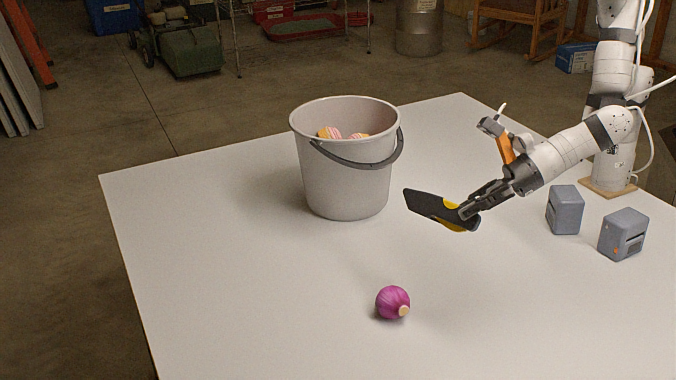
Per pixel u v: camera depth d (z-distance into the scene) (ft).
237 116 13.838
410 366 3.705
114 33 19.869
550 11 15.809
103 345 7.737
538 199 5.295
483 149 6.139
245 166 5.988
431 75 15.711
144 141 12.861
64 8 23.156
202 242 4.898
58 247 9.624
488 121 3.785
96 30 19.585
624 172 5.214
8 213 10.550
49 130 13.501
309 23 19.072
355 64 16.627
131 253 4.799
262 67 16.656
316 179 4.920
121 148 12.608
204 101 14.675
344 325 4.029
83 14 22.277
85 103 14.806
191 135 13.044
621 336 3.864
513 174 3.801
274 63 16.911
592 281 4.333
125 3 19.547
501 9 16.033
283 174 5.824
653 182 8.572
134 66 17.068
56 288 8.748
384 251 4.717
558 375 3.609
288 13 20.451
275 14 20.304
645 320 3.980
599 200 5.250
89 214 10.438
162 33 16.308
